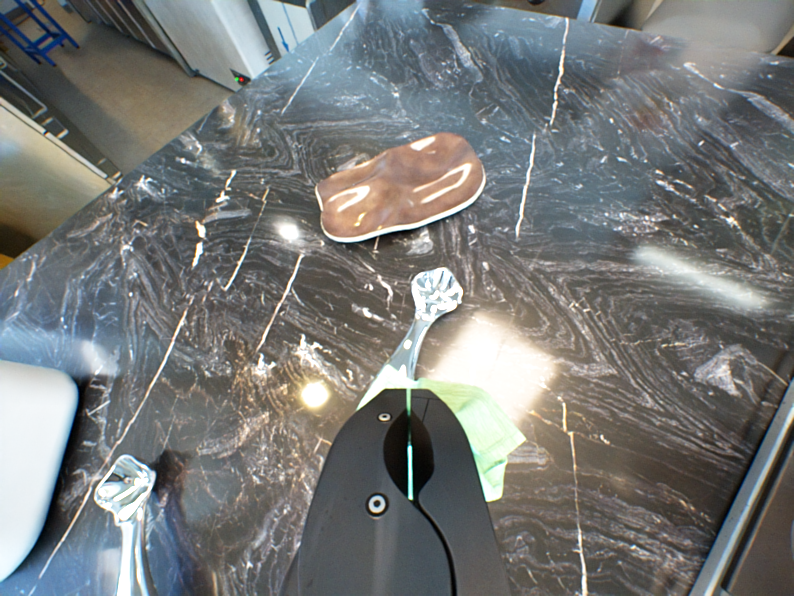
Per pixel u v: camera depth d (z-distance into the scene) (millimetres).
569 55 439
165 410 315
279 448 278
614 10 703
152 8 1942
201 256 401
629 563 204
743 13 736
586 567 207
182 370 332
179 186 475
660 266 285
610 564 206
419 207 360
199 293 374
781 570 167
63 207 1184
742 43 712
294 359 313
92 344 370
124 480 275
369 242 360
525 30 485
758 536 174
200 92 2278
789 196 292
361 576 76
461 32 516
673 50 405
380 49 540
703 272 276
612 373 254
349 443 121
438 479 103
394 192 361
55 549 276
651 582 199
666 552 203
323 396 291
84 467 304
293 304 342
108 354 359
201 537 258
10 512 255
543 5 655
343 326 319
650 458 226
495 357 277
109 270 422
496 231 335
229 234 409
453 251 334
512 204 346
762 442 218
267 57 1709
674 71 388
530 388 261
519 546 218
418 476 152
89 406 334
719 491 211
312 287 347
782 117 330
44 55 2968
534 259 312
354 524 89
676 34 768
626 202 321
